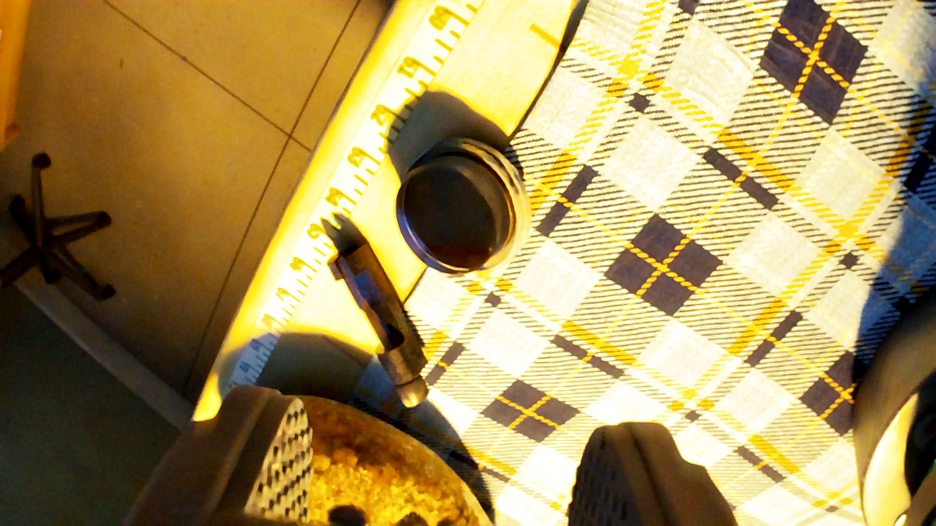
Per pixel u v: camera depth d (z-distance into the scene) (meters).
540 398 0.336
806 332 0.269
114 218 1.711
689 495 0.081
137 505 0.067
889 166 0.221
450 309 0.322
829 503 0.316
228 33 1.295
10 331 1.823
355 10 1.191
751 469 0.319
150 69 1.405
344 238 0.322
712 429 0.313
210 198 1.549
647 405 0.317
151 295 1.828
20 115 1.640
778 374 0.285
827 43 0.207
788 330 0.271
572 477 0.360
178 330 1.868
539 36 0.243
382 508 0.328
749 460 0.317
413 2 0.251
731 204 0.252
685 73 0.232
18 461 1.588
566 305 0.301
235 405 0.090
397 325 0.323
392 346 0.324
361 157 0.294
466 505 0.345
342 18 1.207
